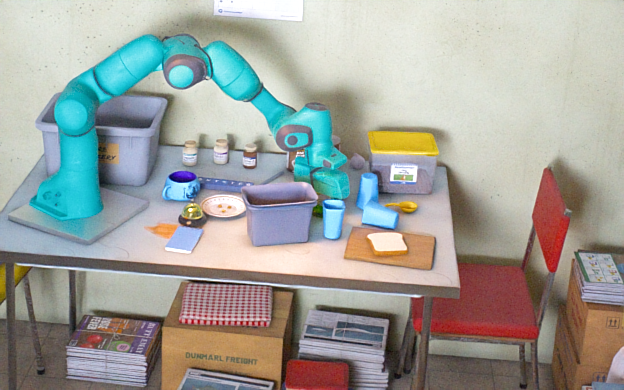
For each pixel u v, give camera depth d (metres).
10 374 3.277
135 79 3.179
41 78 3.865
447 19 3.727
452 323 3.426
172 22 3.783
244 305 3.761
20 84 3.875
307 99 3.832
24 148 3.940
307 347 3.716
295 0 3.734
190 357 3.695
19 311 4.120
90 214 3.281
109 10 3.784
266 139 3.880
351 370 3.715
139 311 4.092
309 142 3.301
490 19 3.719
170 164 3.707
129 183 3.529
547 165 3.849
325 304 4.042
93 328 3.887
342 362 3.712
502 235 3.930
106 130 3.450
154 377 3.840
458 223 3.927
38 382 3.775
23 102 3.893
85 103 3.144
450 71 3.776
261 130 3.872
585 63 3.742
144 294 4.072
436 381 3.912
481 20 3.721
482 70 3.769
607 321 3.550
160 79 3.841
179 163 3.718
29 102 3.892
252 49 3.794
